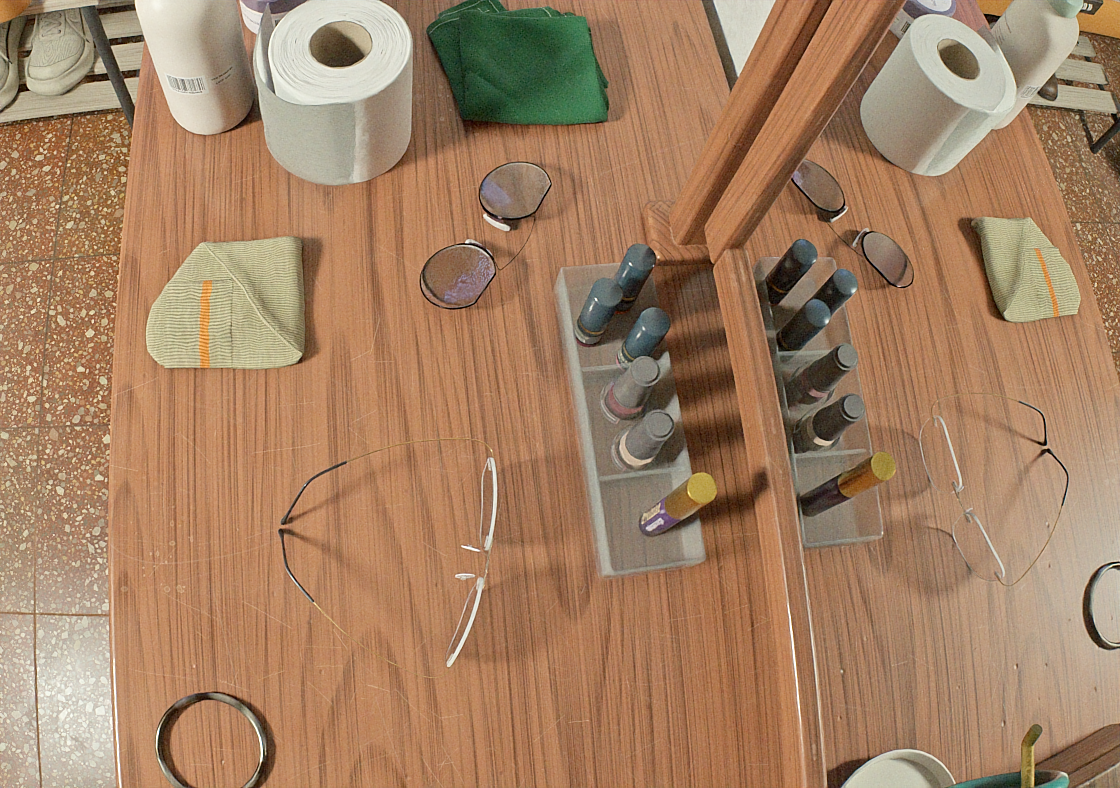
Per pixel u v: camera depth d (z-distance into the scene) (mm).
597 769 504
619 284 543
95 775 1191
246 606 536
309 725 510
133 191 641
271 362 591
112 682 515
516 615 539
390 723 513
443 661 528
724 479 573
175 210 635
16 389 1413
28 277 1488
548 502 566
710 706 518
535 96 654
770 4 627
